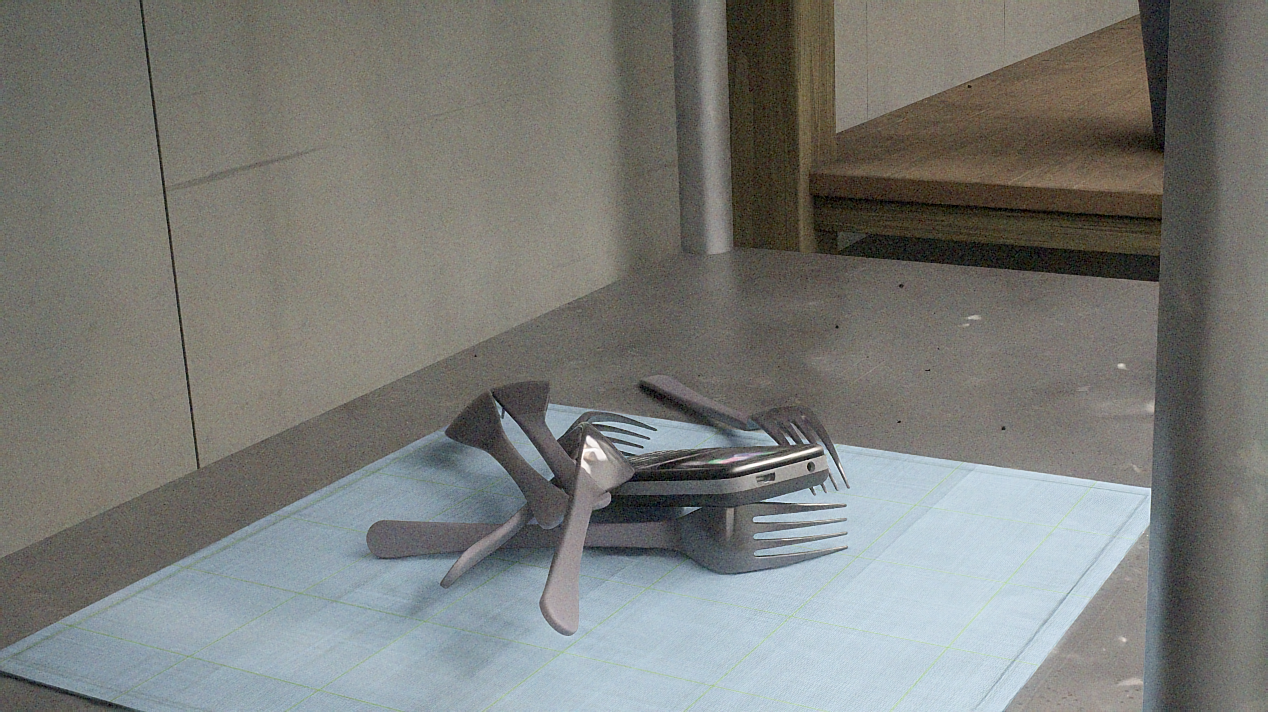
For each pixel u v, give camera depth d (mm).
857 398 884
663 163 1253
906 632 623
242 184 887
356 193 964
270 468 824
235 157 880
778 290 1098
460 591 675
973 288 1081
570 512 638
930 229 1230
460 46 1031
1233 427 300
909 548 695
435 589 677
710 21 1156
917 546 696
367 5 955
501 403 795
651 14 1216
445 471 804
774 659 607
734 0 1236
